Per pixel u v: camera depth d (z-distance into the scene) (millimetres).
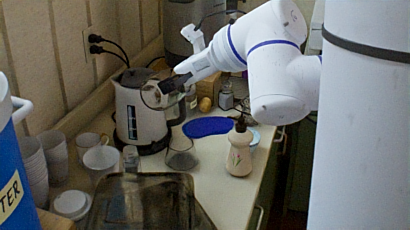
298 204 1829
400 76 153
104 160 952
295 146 1739
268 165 1430
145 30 1631
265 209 1575
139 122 1054
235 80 1512
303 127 1673
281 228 1859
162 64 1418
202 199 926
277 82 634
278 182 2186
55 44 1072
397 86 154
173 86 804
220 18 1322
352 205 175
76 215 788
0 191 481
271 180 1661
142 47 1637
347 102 175
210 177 1004
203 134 1176
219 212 887
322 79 203
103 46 1318
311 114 1654
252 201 924
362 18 164
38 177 800
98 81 1307
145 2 1602
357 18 167
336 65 183
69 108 1152
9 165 506
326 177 193
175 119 1139
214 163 1059
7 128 509
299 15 753
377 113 161
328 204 191
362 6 164
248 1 2091
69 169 998
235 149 987
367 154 166
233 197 936
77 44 1167
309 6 2012
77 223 787
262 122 665
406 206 157
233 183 984
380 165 162
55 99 1080
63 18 1085
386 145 159
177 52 1321
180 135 1177
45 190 831
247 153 994
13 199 510
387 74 156
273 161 1623
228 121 1247
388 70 156
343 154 179
